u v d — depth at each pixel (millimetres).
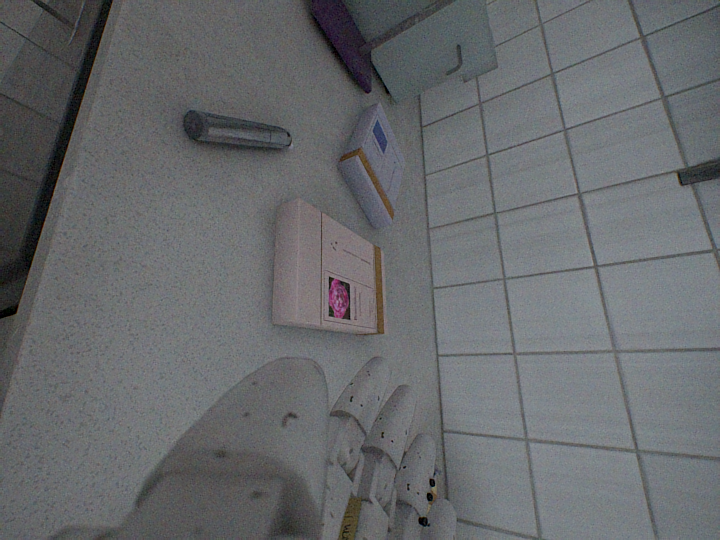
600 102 624
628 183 568
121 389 177
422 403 563
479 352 632
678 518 442
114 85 197
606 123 610
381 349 457
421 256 682
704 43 558
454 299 684
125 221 191
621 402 503
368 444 106
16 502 138
